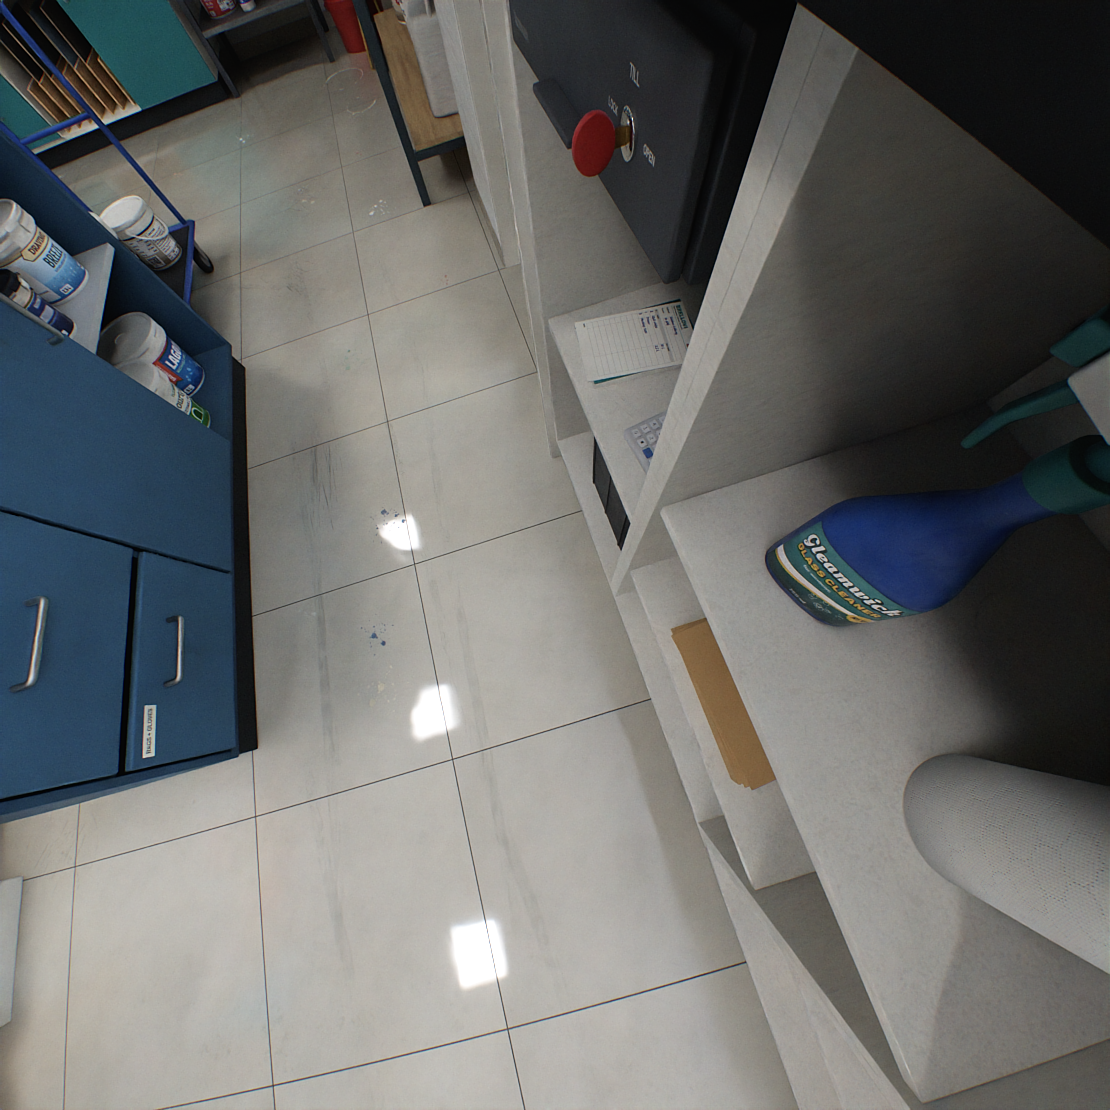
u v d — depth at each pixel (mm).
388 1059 776
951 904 278
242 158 1988
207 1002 845
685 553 388
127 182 2078
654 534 502
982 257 191
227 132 2105
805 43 112
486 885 855
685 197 189
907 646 337
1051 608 331
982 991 260
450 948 826
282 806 960
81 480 755
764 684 342
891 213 152
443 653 1032
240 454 1300
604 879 832
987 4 52
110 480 812
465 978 805
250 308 1583
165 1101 793
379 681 1029
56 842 999
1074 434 338
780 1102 684
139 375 1077
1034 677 316
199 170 2009
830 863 296
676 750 799
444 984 806
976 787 257
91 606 707
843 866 294
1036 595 336
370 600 1106
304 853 920
